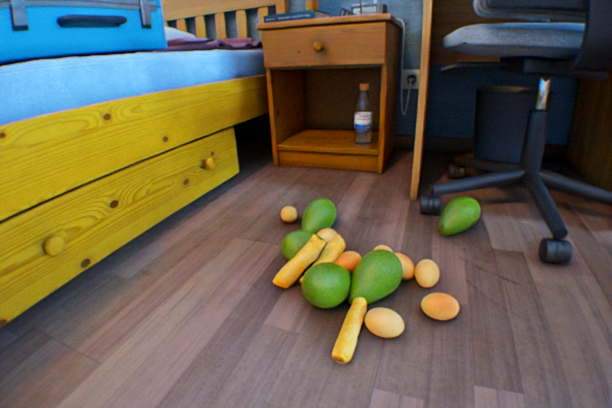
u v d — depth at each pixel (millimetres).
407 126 1423
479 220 816
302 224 765
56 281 573
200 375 442
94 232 647
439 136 1391
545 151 1247
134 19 779
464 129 1344
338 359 445
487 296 559
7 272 486
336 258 624
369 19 959
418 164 904
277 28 1077
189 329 524
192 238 800
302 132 1456
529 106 921
